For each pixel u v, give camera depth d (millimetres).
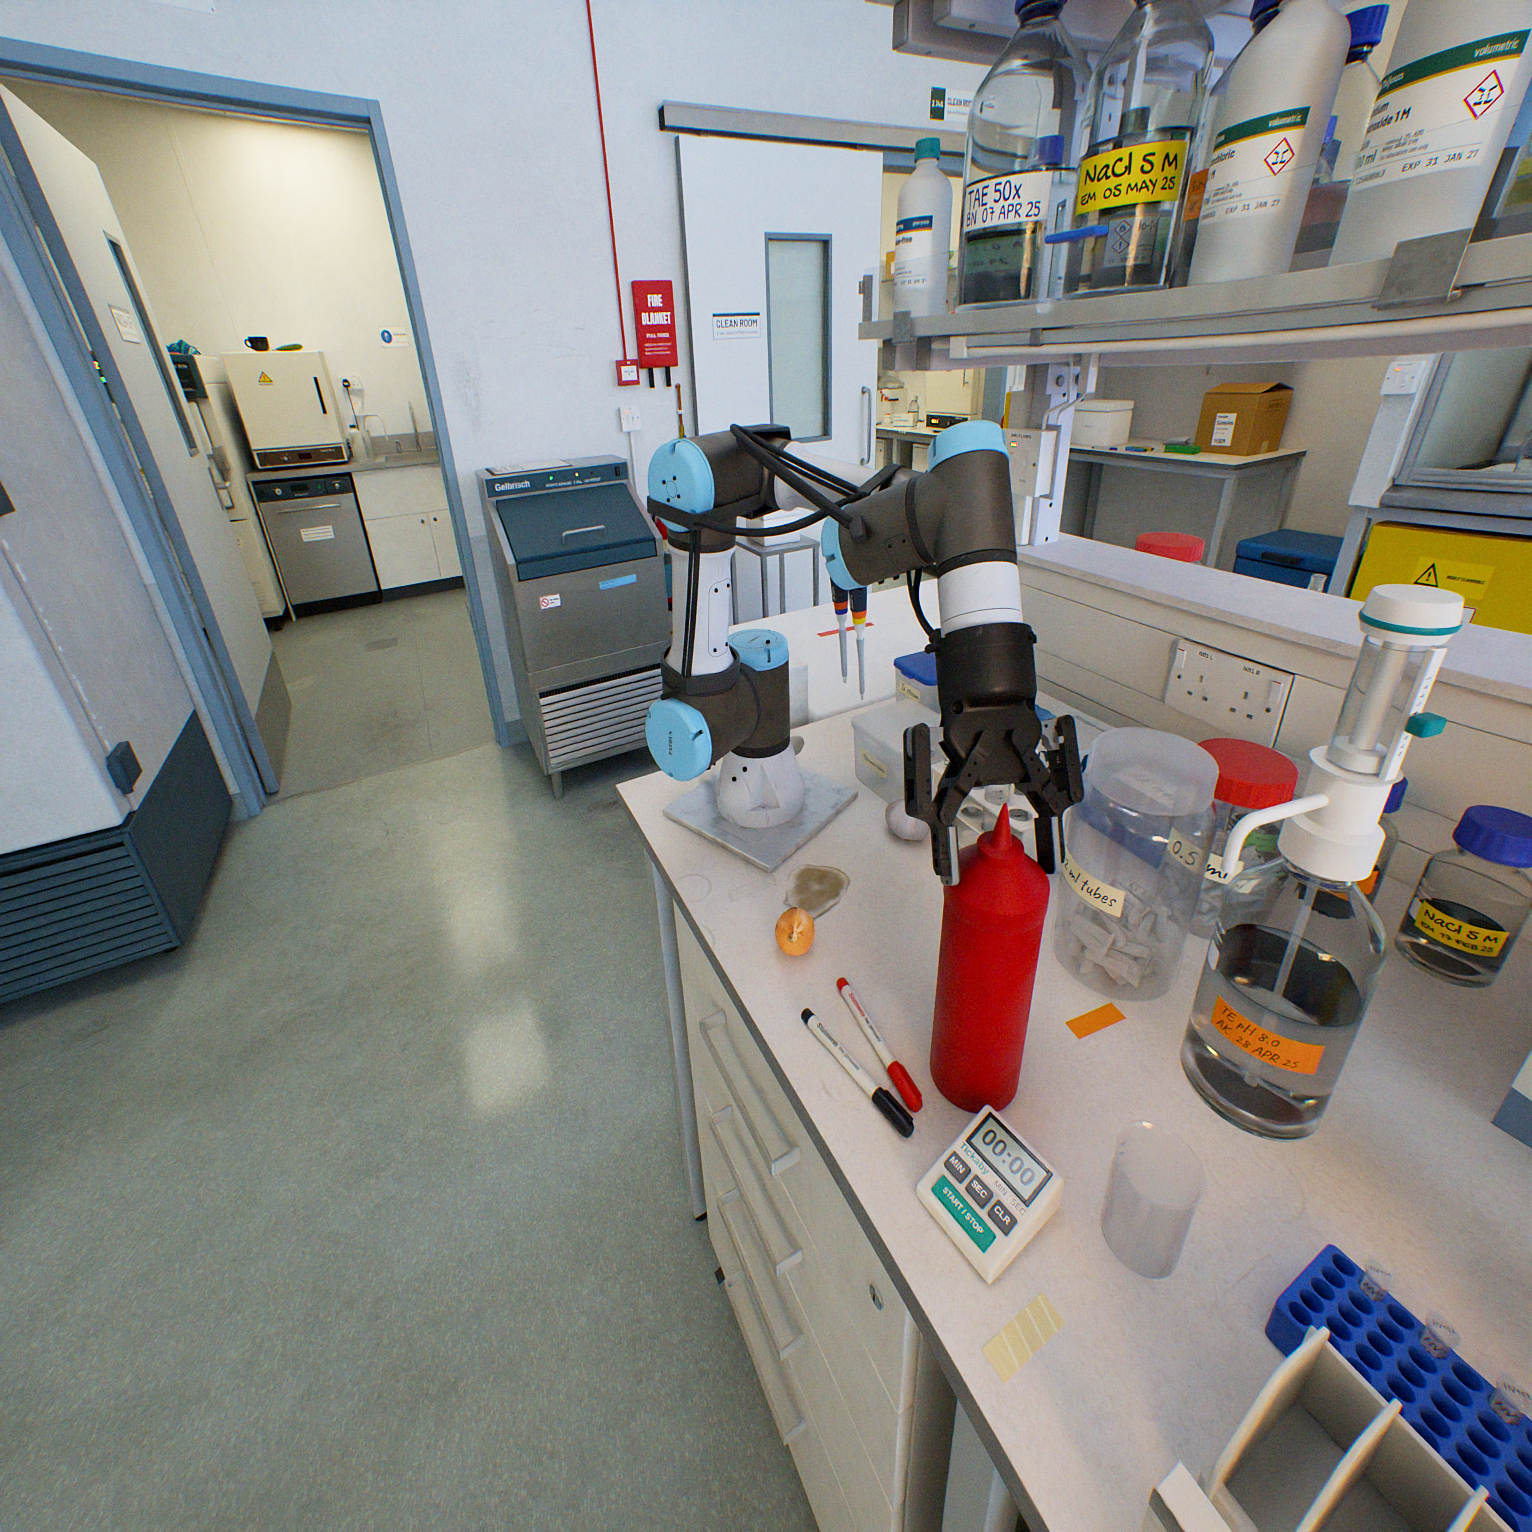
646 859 1105
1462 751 728
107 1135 1692
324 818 2830
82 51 2055
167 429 2753
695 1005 1021
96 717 1927
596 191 2722
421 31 2346
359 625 4985
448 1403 1218
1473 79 449
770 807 924
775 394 3352
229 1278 1408
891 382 6067
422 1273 1389
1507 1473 387
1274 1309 439
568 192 2679
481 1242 1432
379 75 2332
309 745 3398
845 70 3014
